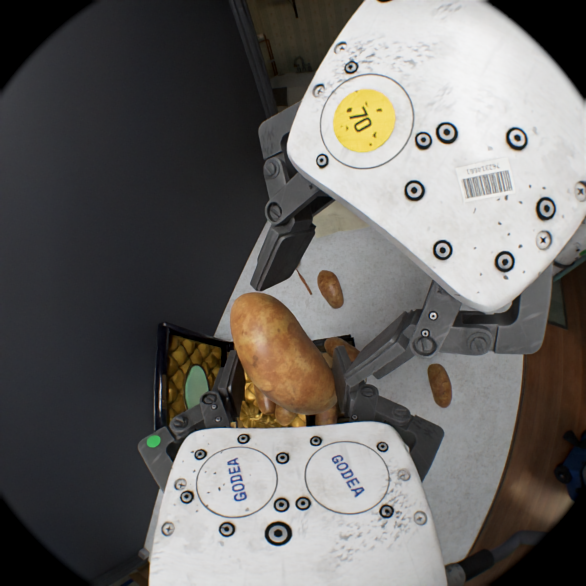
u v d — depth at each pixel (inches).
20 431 5.44
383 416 3.98
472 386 16.19
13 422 5.15
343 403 4.89
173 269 16.34
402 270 22.52
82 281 9.44
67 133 5.97
